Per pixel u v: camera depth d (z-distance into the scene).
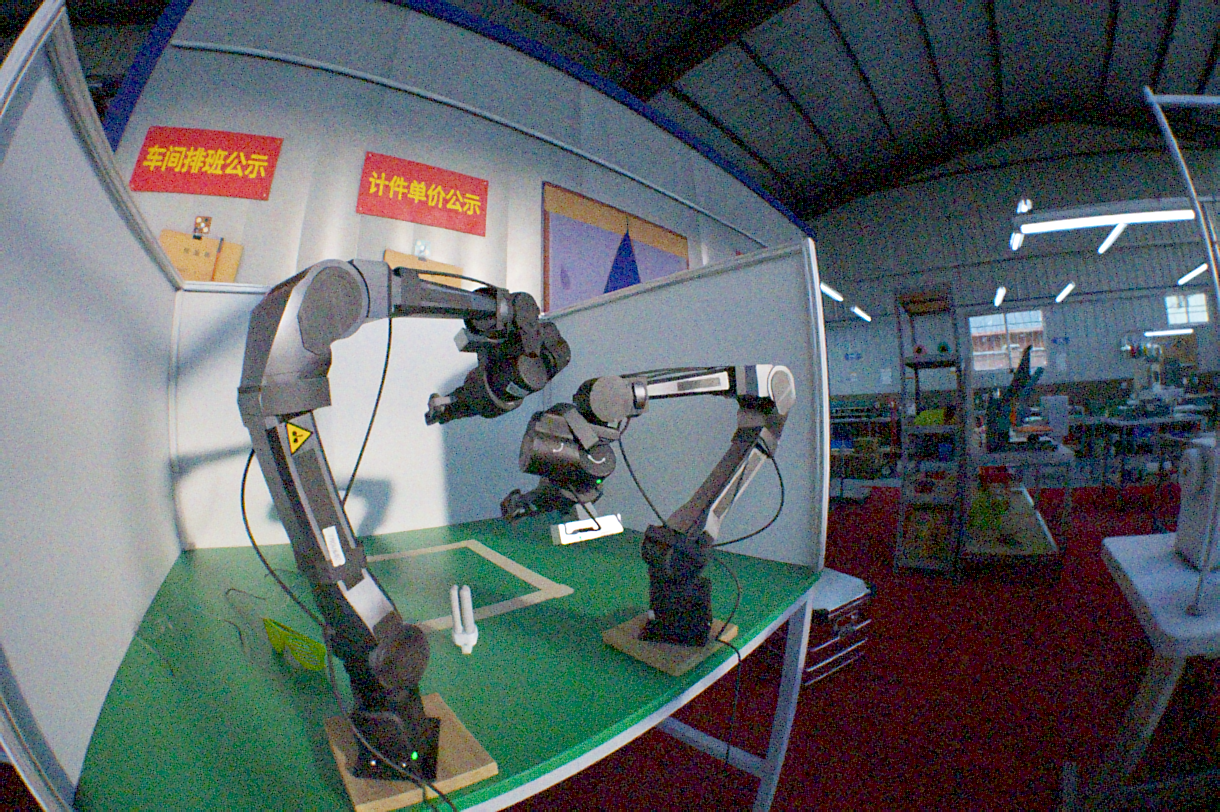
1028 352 1.636
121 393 0.411
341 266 0.263
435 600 0.680
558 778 0.325
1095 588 1.068
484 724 0.362
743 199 2.959
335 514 0.265
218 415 0.789
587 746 0.341
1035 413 4.778
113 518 0.339
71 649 0.140
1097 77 2.352
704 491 0.587
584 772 0.970
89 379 0.297
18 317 0.129
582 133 1.867
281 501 0.244
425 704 0.364
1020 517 2.020
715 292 0.966
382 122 1.214
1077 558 1.440
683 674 0.461
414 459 1.146
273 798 0.178
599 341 1.270
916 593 1.824
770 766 0.714
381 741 0.244
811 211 8.089
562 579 0.807
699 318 1.001
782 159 6.908
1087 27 1.677
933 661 1.195
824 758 0.881
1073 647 0.807
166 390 0.668
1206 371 1.878
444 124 1.382
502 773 0.287
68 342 0.236
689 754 1.027
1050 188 4.247
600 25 3.953
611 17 3.832
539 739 0.343
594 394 0.494
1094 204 0.958
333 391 1.003
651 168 2.210
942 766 0.651
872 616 1.717
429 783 0.236
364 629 0.259
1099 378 3.858
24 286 0.133
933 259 6.275
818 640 1.313
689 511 0.574
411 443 1.144
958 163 5.612
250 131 0.897
